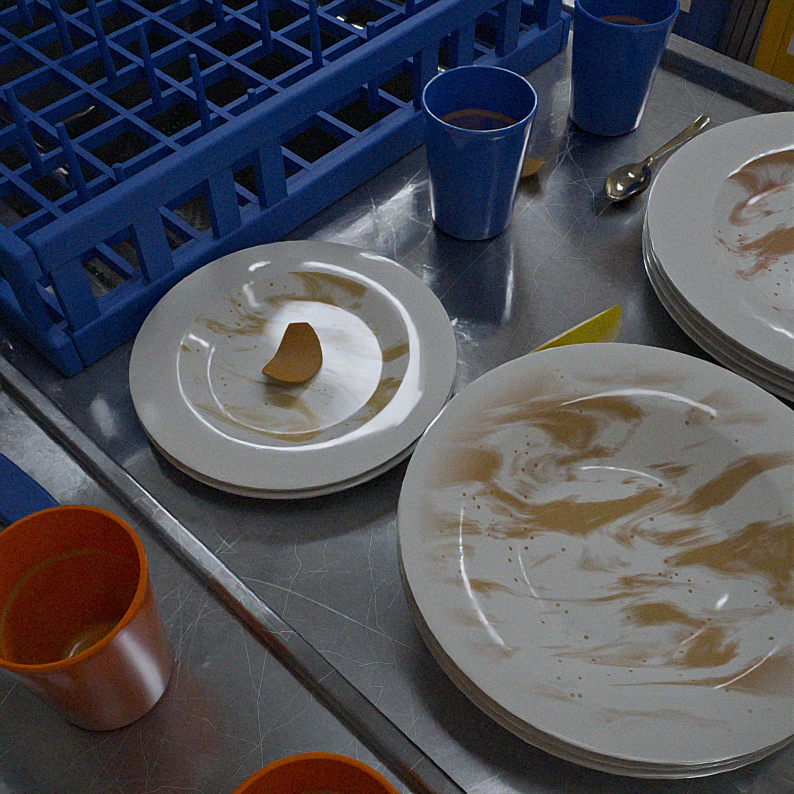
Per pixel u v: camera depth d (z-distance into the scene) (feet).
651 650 1.385
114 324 1.823
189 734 1.384
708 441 1.548
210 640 1.477
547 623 1.403
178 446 1.619
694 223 1.894
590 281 1.979
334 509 1.628
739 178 2.002
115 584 1.409
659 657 1.369
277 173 1.949
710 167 2.006
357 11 2.849
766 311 1.739
